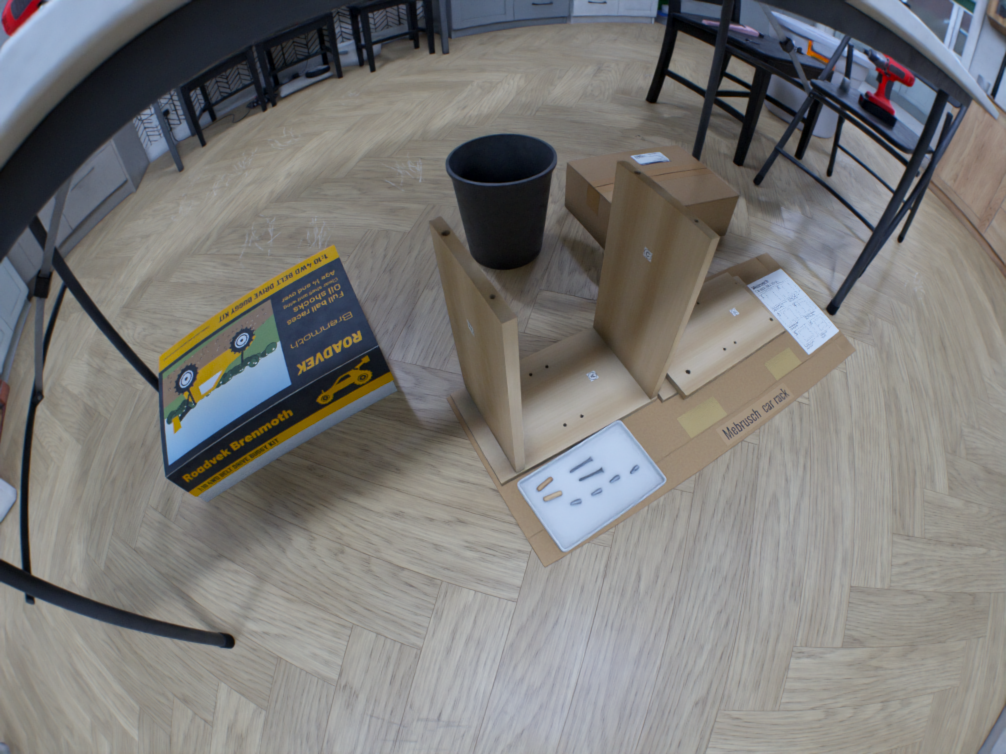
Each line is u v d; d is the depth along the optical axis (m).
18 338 0.980
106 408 0.787
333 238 1.011
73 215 1.104
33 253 0.960
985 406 0.823
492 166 0.875
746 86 1.269
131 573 0.606
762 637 0.614
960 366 0.883
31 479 0.659
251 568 0.649
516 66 1.588
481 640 0.622
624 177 0.538
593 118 1.305
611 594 0.656
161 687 0.504
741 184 1.153
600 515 0.703
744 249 1.006
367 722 0.548
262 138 1.390
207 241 1.060
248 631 0.596
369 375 0.728
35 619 0.454
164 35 0.051
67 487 0.671
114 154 1.095
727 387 0.815
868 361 0.866
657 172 0.927
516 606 0.647
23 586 0.151
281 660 0.580
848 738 0.500
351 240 1.004
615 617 0.640
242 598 0.622
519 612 0.643
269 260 0.988
